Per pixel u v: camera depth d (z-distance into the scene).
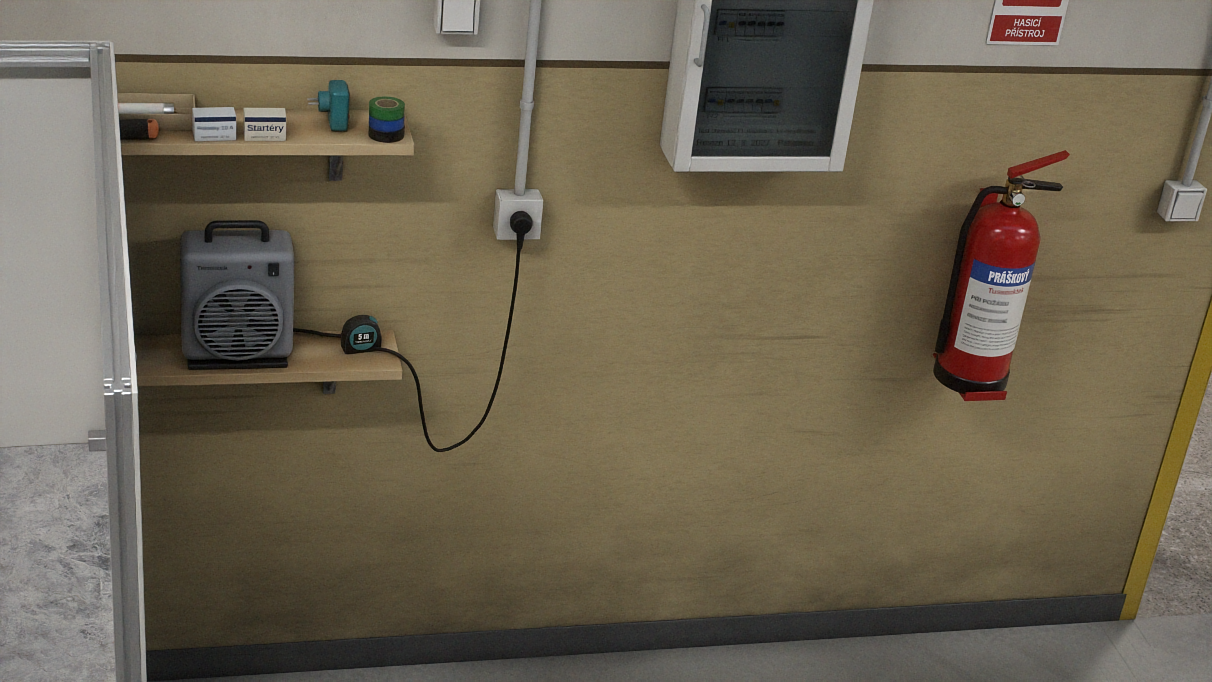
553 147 3.428
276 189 3.353
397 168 3.383
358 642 3.919
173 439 3.575
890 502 4.040
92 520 3.030
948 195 3.666
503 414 3.708
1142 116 3.667
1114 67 3.596
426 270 3.504
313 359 3.429
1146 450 4.121
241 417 3.583
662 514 3.924
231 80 3.230
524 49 3.316
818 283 3.707
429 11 3.242
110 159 2.509
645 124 3.444
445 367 3.623
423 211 3.439
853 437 3.926
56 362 3.127
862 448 3.947
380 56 3.265
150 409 3.531
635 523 3.921
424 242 3.472
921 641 4.227
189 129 3.158
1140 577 4.313
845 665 4.126
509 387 3.678
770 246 3.639
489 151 3.404
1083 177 3.712
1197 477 4.957
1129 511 4.204
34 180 2.952
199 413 3.558
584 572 3.959
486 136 3.388
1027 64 3.551
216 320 3.309
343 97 3.181
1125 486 4.163
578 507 3.867
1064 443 4.060
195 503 3.661
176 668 3.852
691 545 3.984
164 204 3.322
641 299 3.638
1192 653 4.288
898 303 3.774
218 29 3.178
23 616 2.806
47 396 3.155
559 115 3.397
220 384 3.535
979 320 3.641
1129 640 4.308
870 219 3.656
